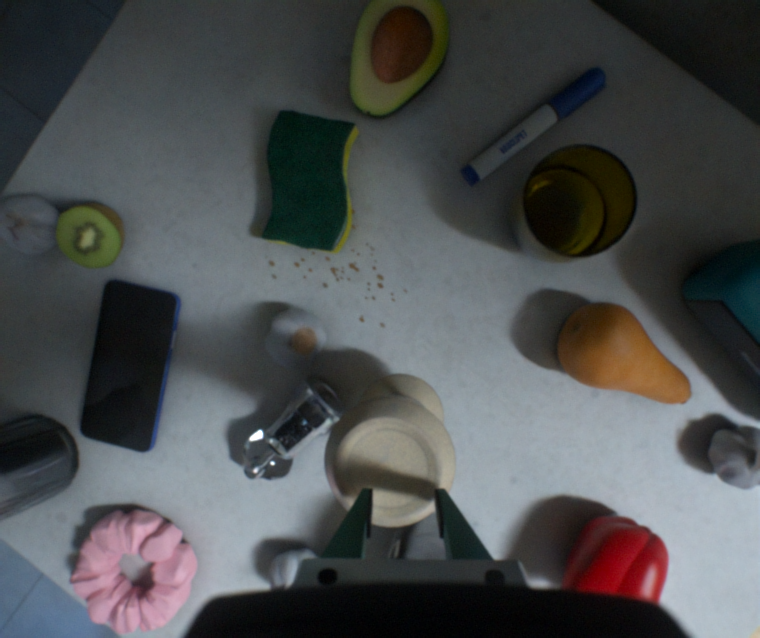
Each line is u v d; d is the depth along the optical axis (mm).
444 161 425
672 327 418
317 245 412
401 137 427
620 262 418
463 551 203
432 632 55
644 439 425
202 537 465
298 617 58
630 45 407
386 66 373
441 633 55
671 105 407
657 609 61
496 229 425
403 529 427
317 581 148
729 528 424
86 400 457
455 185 426
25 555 482
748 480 383
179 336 455
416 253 432
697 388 419
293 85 432
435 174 427
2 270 466
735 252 370
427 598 60
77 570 451
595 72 394
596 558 377
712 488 423
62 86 1214
